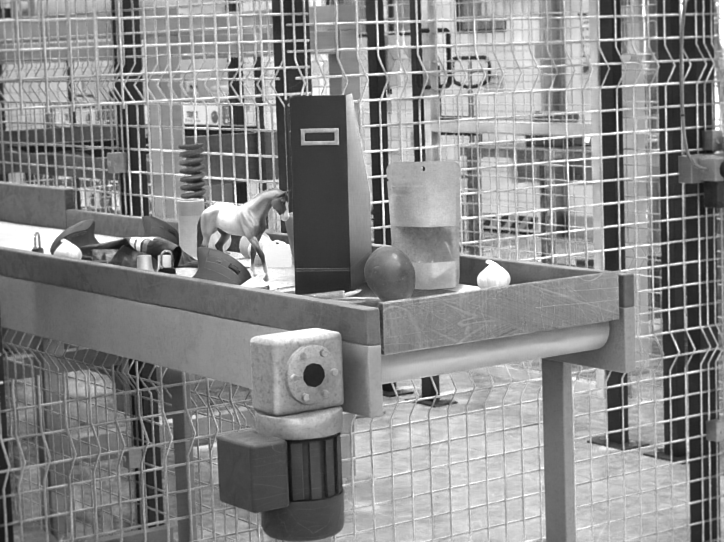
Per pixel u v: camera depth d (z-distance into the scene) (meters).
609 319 2.667
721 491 5.349
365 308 2.421
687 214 4.168
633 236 7.154
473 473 5.677
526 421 6.420
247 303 2.655
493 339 2.575
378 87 6.868
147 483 4.128
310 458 2.392
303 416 2.384
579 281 2.628
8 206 4.382
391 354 2.475
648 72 11.413
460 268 2.983
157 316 2.880
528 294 2.575
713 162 4.032
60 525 4.736
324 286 2.883
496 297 2.542
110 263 3.226
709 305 4.185
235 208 3.091
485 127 6.374
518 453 5.929
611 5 5.805
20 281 3.282
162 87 6.051
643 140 7.145
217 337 2.735
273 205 3.048
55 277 3.164
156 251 3.280
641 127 7.134
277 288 2.828
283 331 2.584
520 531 4.990
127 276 2.948
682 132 4.024
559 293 2.608
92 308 3.061
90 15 6.385
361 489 5.523
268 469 2.362
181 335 2.823
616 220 5.888
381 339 2.441
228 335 2.708
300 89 3.505
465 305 2.512
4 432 3.209
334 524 2.420
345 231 2.867
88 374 3.283
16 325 3.315
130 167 4.043
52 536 5.108
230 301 2.694
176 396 3.831
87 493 5.593
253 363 2.412
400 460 5.888
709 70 4.127
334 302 2.488
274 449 2.365
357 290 2.880
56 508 4.506
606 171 5.898
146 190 4.067
